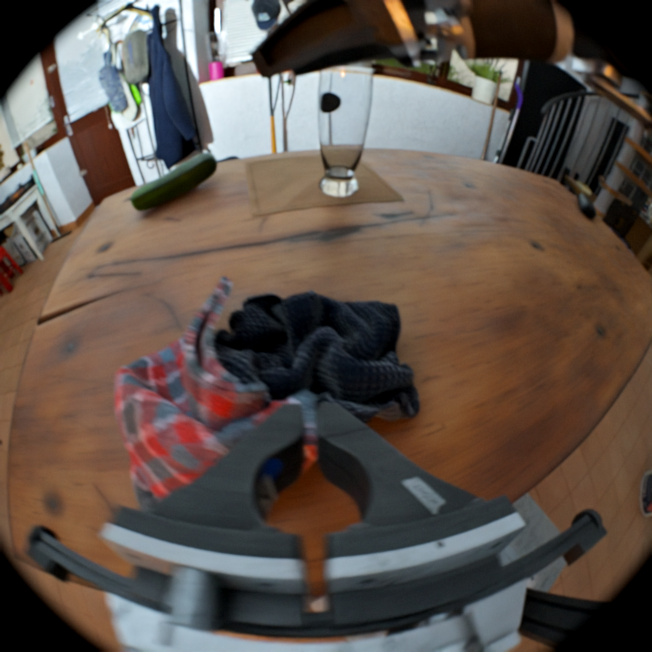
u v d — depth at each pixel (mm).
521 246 304
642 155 545
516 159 1555
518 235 321
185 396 160
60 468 115
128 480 127
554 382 181
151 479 104
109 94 835
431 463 149
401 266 255
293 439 82
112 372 173
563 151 1376
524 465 142
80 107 1028
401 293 234
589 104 925
